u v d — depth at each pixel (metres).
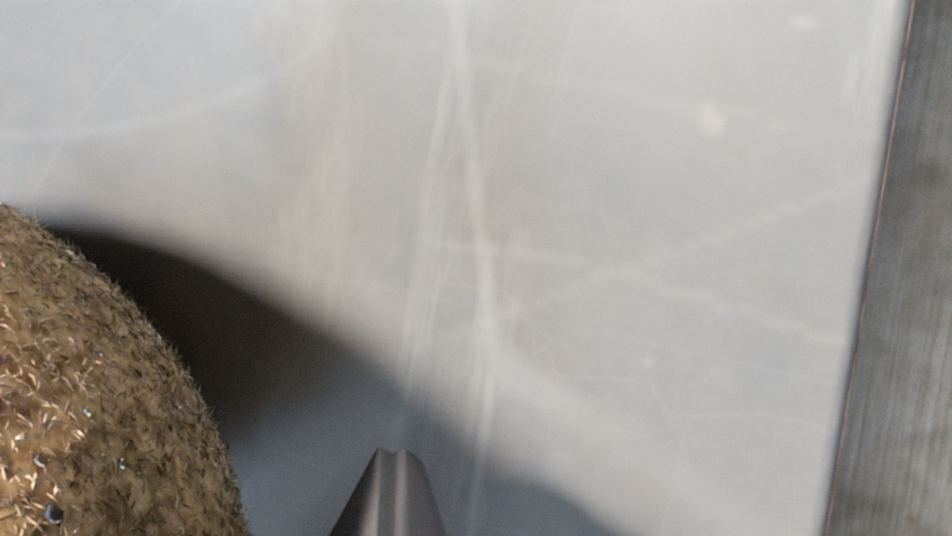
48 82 0.109
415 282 0.110
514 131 0.105
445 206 0.108
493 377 0.113
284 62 0.105
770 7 0.098
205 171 0.110
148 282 0.114
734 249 0.105
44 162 0.112
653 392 0.111
